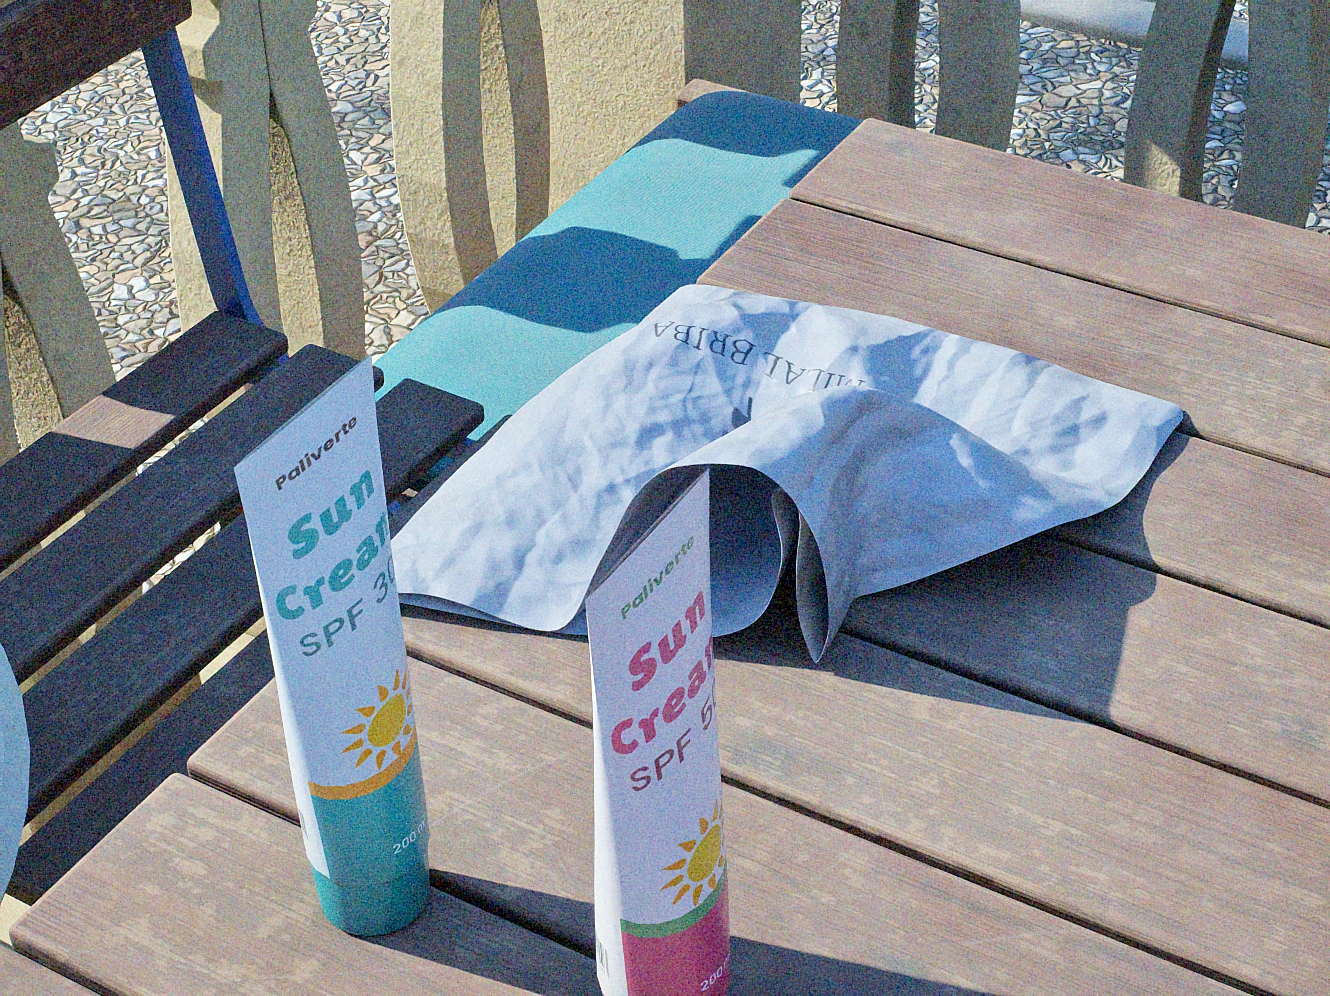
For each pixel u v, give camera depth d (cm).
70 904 62.7
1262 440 78.1
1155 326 83.7
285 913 62.3
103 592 114.8
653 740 50.7
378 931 61.3
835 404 69.8
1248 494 75.8
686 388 79.4
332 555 54.3
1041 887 62.4
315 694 55.6
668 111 195.9
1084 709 68.1
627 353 80.0
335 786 57.6
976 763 66.2
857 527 71.0
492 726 67.9
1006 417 78.6
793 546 69.2
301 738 56.6
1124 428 77.7
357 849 59.1
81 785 161.1
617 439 77.3
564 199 207.8
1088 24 262.6
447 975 60.5
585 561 73.3
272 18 154.3
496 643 70.8
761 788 65.9
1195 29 174.7
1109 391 79.6
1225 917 61.4
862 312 83.2
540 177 191.3
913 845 63.9
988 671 69.4
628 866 52.5
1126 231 88.9
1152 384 80.9
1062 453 77.3
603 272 158.2
